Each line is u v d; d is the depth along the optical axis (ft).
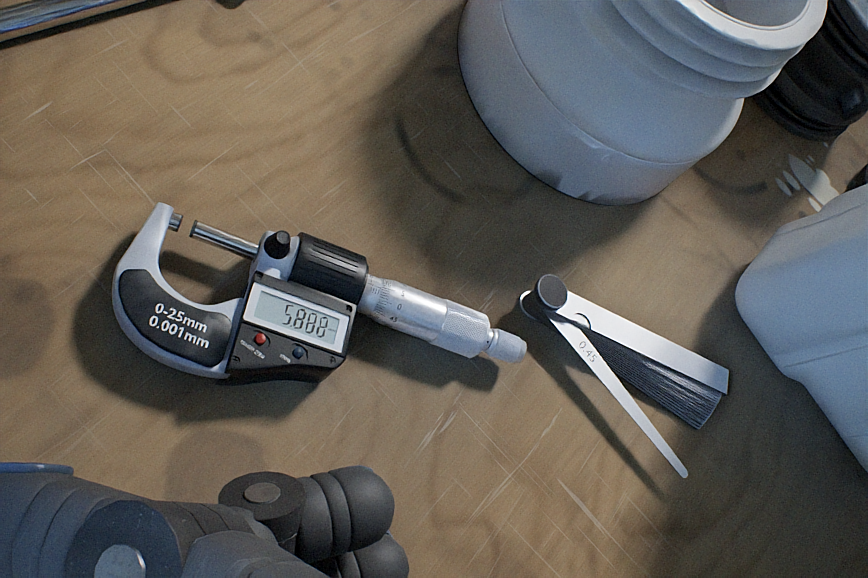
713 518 1.252
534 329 1.237
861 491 1.397
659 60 1.182
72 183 1.028
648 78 1.238
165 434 0.971
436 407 1.127
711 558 1.225
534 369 1.213
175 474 0.960
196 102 1.137
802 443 1.379
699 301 1.395
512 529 1.110
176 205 1.074
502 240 1.270
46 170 1.021
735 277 1.450
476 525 1.091
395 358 1.127
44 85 1.057
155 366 0.993
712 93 1.203
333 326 1.039
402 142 1.257
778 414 1.380
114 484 0.930
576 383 1.235
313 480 0.708
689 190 1.479
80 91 1.074
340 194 1.181
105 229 1.025
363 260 1.074
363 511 0.696
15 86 1.041
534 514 1.131
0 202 0.985
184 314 0.974
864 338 1.245
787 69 1.587
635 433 1.247
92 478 0.923
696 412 1.285
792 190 1.597
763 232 1.521
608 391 1.254
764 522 1.289
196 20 1.183
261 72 1.197
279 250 1.019
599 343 1.238
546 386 1.211
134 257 0.979
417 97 1.299
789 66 1.591
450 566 1.057
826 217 1.344
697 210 1.469
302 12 1.264
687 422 1.287
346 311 1.049
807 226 1.363
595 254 1.337
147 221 1.001
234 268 1.077
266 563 0.465
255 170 1.138
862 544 1.356
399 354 1.131
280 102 1.193
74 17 1.082
